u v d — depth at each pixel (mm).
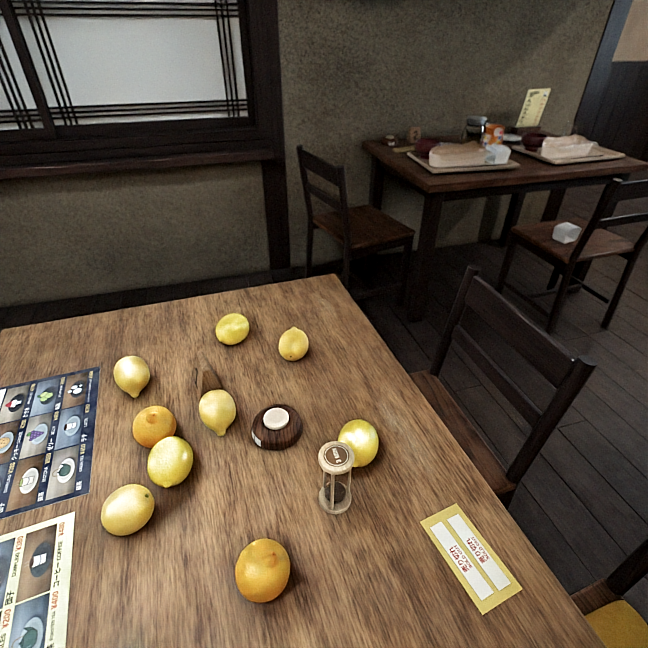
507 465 1408
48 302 2194
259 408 751
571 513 1272
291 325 953
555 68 2273
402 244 1954
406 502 607
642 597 1089
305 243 2448
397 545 557
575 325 2051
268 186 2187
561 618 491
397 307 2171
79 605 499
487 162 1836
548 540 1206
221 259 2353
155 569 532
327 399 769
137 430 639
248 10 1743
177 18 1755
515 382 1729
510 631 480
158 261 2255
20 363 845
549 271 2487
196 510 595
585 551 1182
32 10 1605
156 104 1896
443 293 2284
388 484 630
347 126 2132
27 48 1666
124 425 718
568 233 1885
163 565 536
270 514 591
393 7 1889
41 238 2021
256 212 2255
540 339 836
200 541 560
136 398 769
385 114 2152
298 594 510
